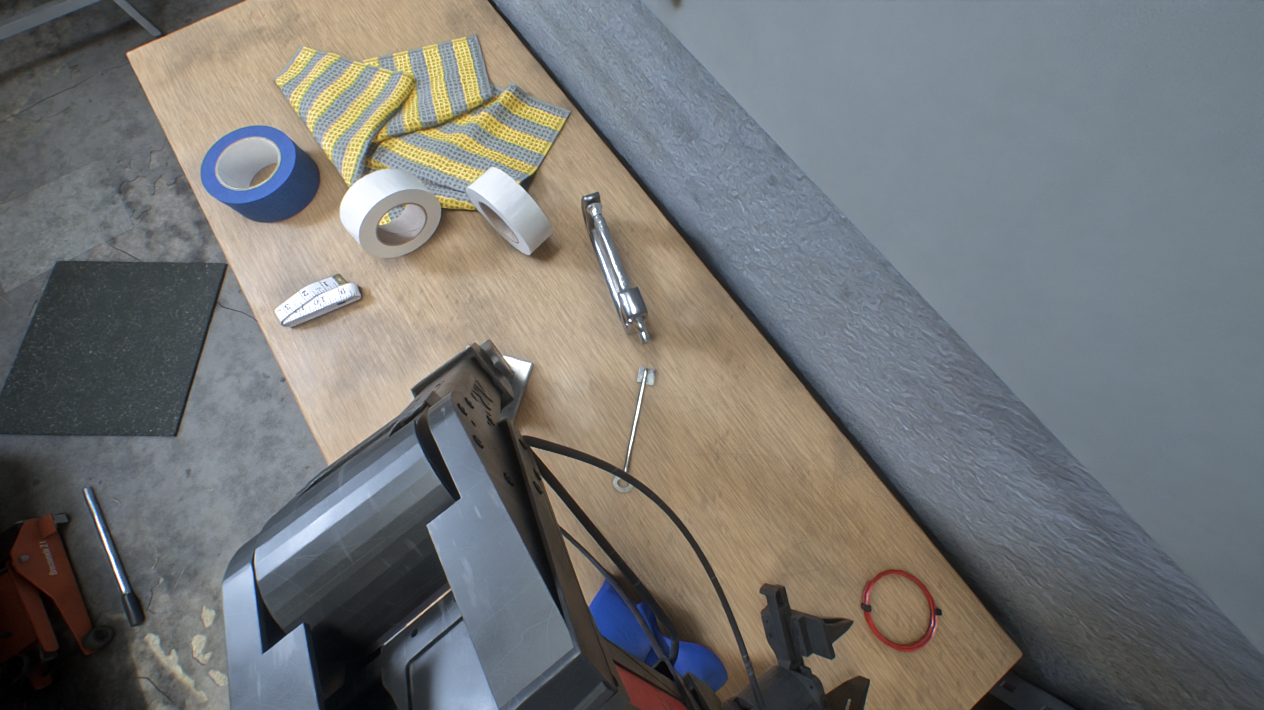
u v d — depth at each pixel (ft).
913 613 1.521
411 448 0.464
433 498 0.444
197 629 4.022
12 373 4.645
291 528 0.446
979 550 1.449
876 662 1.479
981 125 0.657
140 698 3.868
